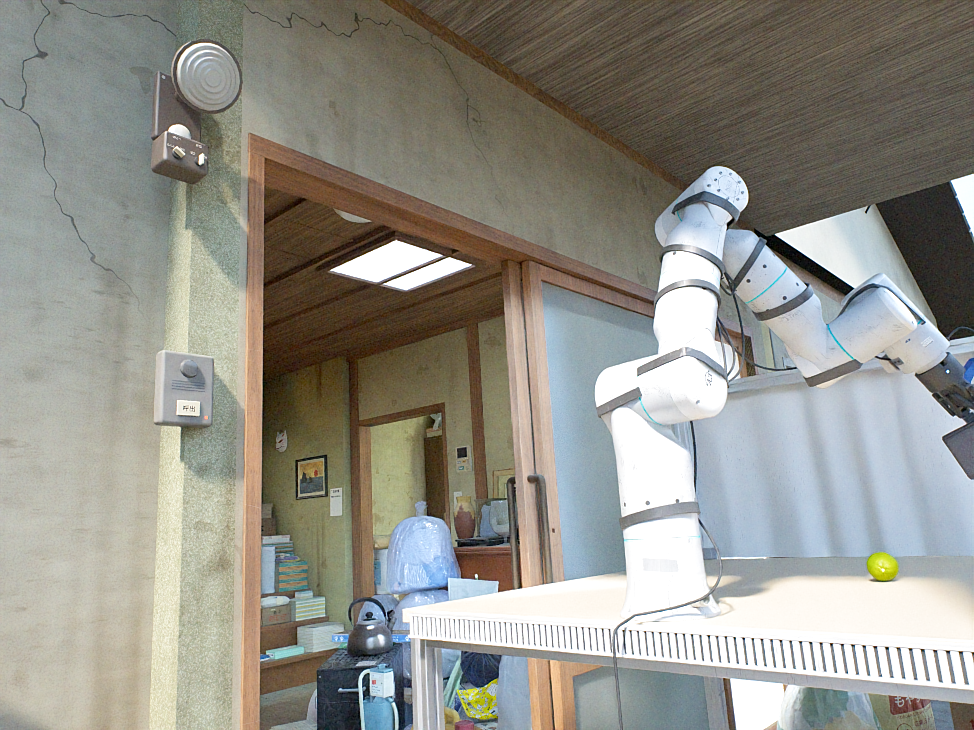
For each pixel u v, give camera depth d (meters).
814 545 2.161
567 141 2.482
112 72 1.413
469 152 2.057
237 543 1.318
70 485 1.220
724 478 2.376
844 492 2.124
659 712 2.295
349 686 2.993
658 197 2.946
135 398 1.328
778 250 6.910
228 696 1.253
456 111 2.048
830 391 2.188
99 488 1.253
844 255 5.049
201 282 1.362
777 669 0.923
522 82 2.337
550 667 1.984
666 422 1.184
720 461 2.392
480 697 3.084
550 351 2.221
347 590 5.378
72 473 1.226
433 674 1.427
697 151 2.899
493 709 2.951
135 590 1.266
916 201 6.058
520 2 2.002
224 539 1.301
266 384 6.474
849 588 1.355
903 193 3.422
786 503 2.227
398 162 1.829
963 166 3.176
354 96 1.756
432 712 1.395
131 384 1.327
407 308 4.520
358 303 4.433
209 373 1.307
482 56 2.196
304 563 5.671
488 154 2.124
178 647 1.206
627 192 2.747
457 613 1.352
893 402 2.068
